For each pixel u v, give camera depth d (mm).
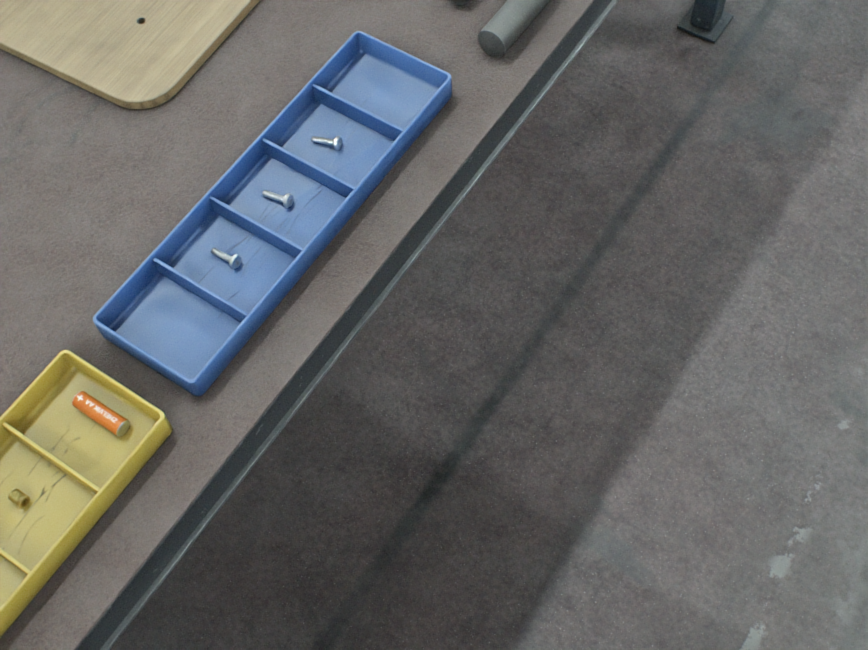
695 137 1713
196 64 1042
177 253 942
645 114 1739
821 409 1479
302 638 1358
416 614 1366
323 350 913
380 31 1064
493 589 1377
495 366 1531
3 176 996
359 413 1505
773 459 1447
